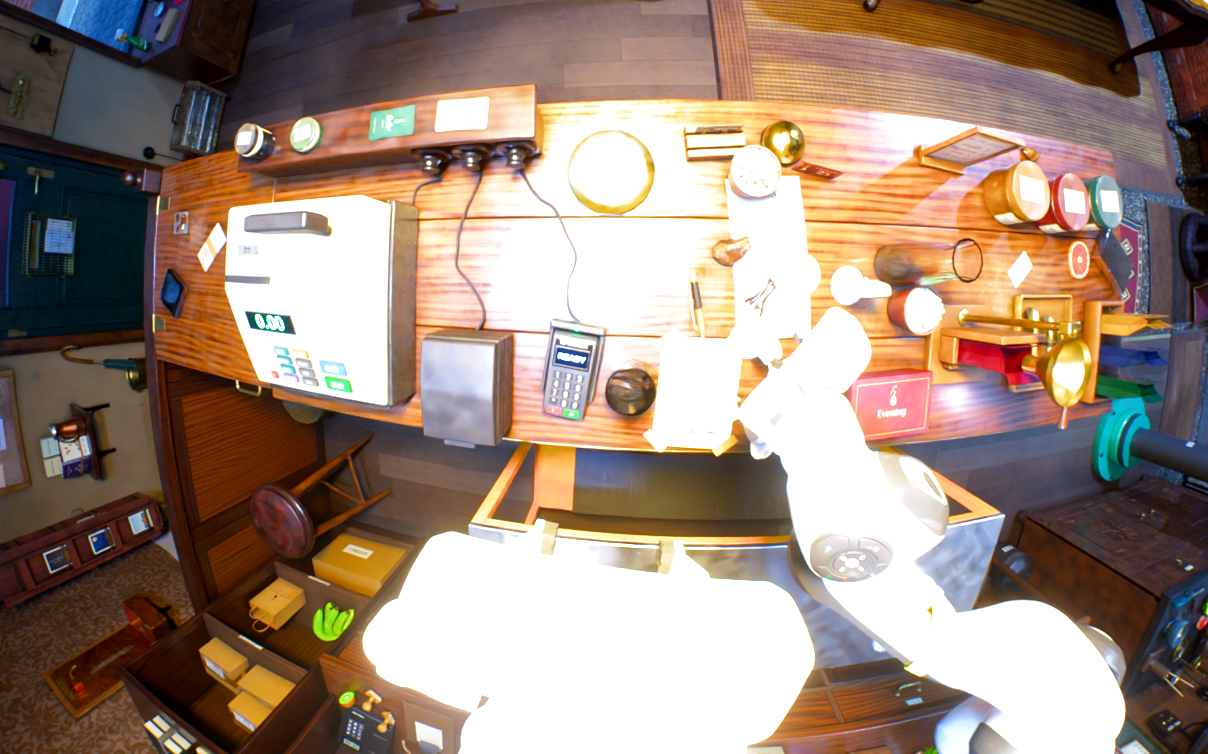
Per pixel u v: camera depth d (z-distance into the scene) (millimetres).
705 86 1550
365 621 1128
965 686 155
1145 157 874
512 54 1740
